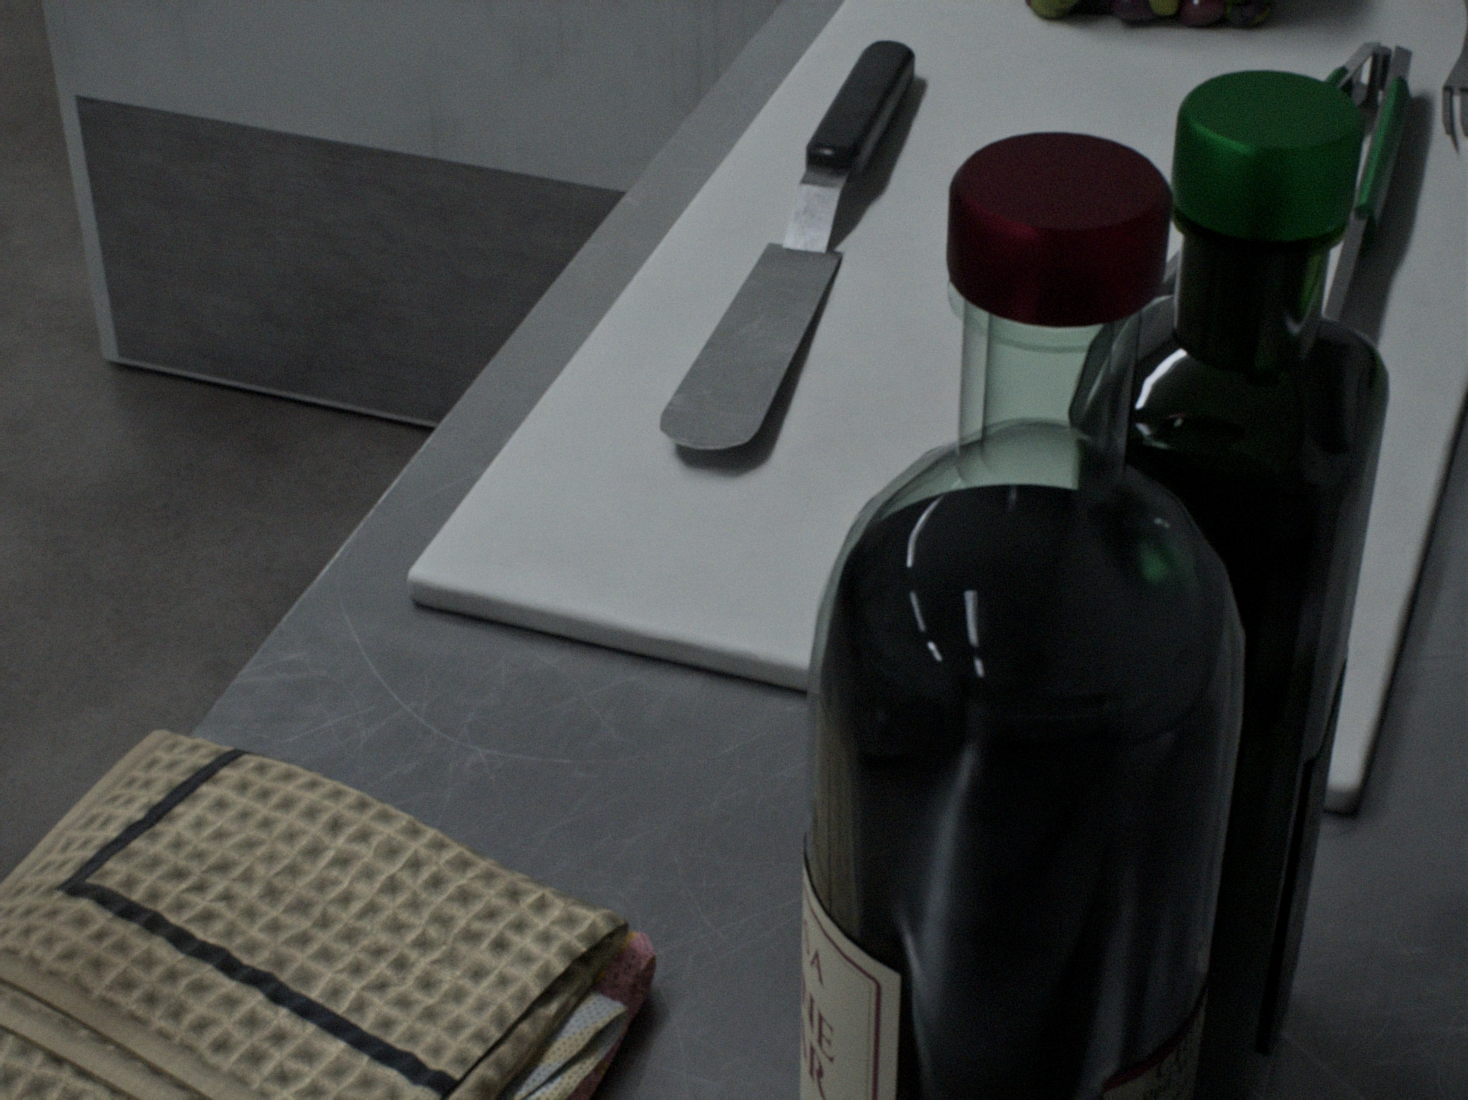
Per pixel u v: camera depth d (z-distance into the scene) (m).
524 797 0.782
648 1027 0.709
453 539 0.861
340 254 2.441
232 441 2.528
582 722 0.809
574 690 0.821
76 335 2.680
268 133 2.391
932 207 1.031
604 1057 0.695
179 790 0.741
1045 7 1.152
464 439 0.930
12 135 3.018
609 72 2.232
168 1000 0.676
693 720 0.809
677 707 0.814
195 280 2.519
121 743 2.181
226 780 0.742
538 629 0.841
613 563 0.851
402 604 0.856
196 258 2.503
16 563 2.377
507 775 0.790
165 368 2.598
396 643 0.840
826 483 0.885
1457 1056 0.699
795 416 0.917
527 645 0.839
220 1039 0.666
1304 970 0.725
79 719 2.206
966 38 1.148
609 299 1.004
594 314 0.995
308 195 2.415
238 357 2.555
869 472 0.890
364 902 0.701
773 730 0.805
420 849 0.713
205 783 0.743
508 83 2.273
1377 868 0.756
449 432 0.933
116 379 2.615
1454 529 0.885
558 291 1.008
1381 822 0.771
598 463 0.895
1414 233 1.013
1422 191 1.039
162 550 2.391
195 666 2.260
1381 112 1.044
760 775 0.789
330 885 0.706
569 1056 0.672
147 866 0.715
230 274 2.500
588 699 0.817
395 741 0.802
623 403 0.924
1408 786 0.784
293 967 0.685
